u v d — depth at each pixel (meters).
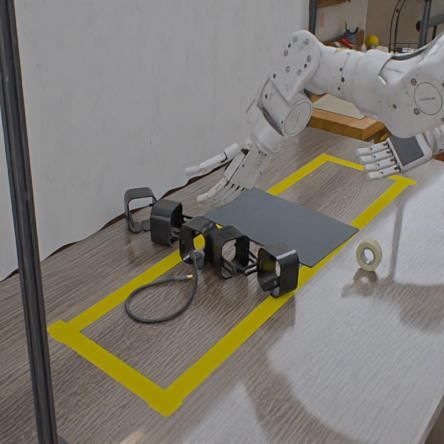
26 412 0.866
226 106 1.706
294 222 1.418
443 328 1.068
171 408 0.879
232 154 1.135
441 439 1.999
